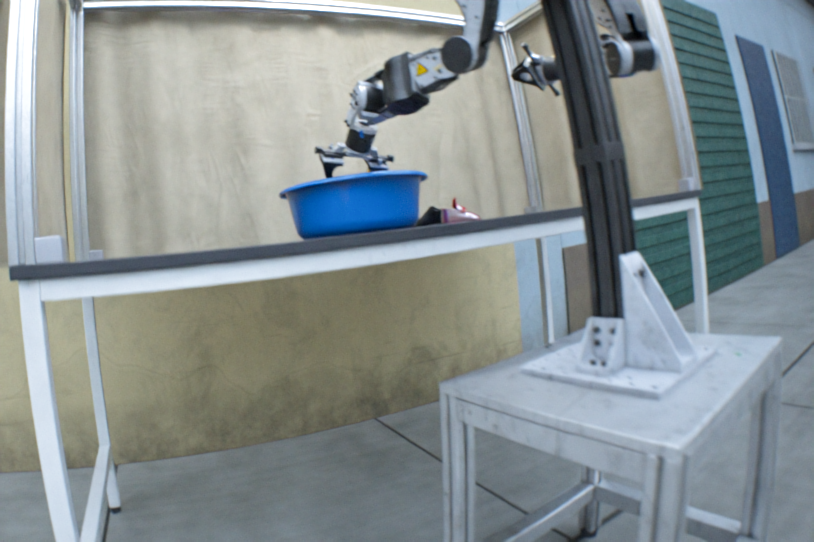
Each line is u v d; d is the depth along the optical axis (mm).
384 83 827
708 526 513
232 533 1065
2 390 1479
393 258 758
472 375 710
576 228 887
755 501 447
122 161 1393
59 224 1122
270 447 1619
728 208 2584
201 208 1432
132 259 642
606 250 589
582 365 581
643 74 1242
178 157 1420
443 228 780
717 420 360
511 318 1988
